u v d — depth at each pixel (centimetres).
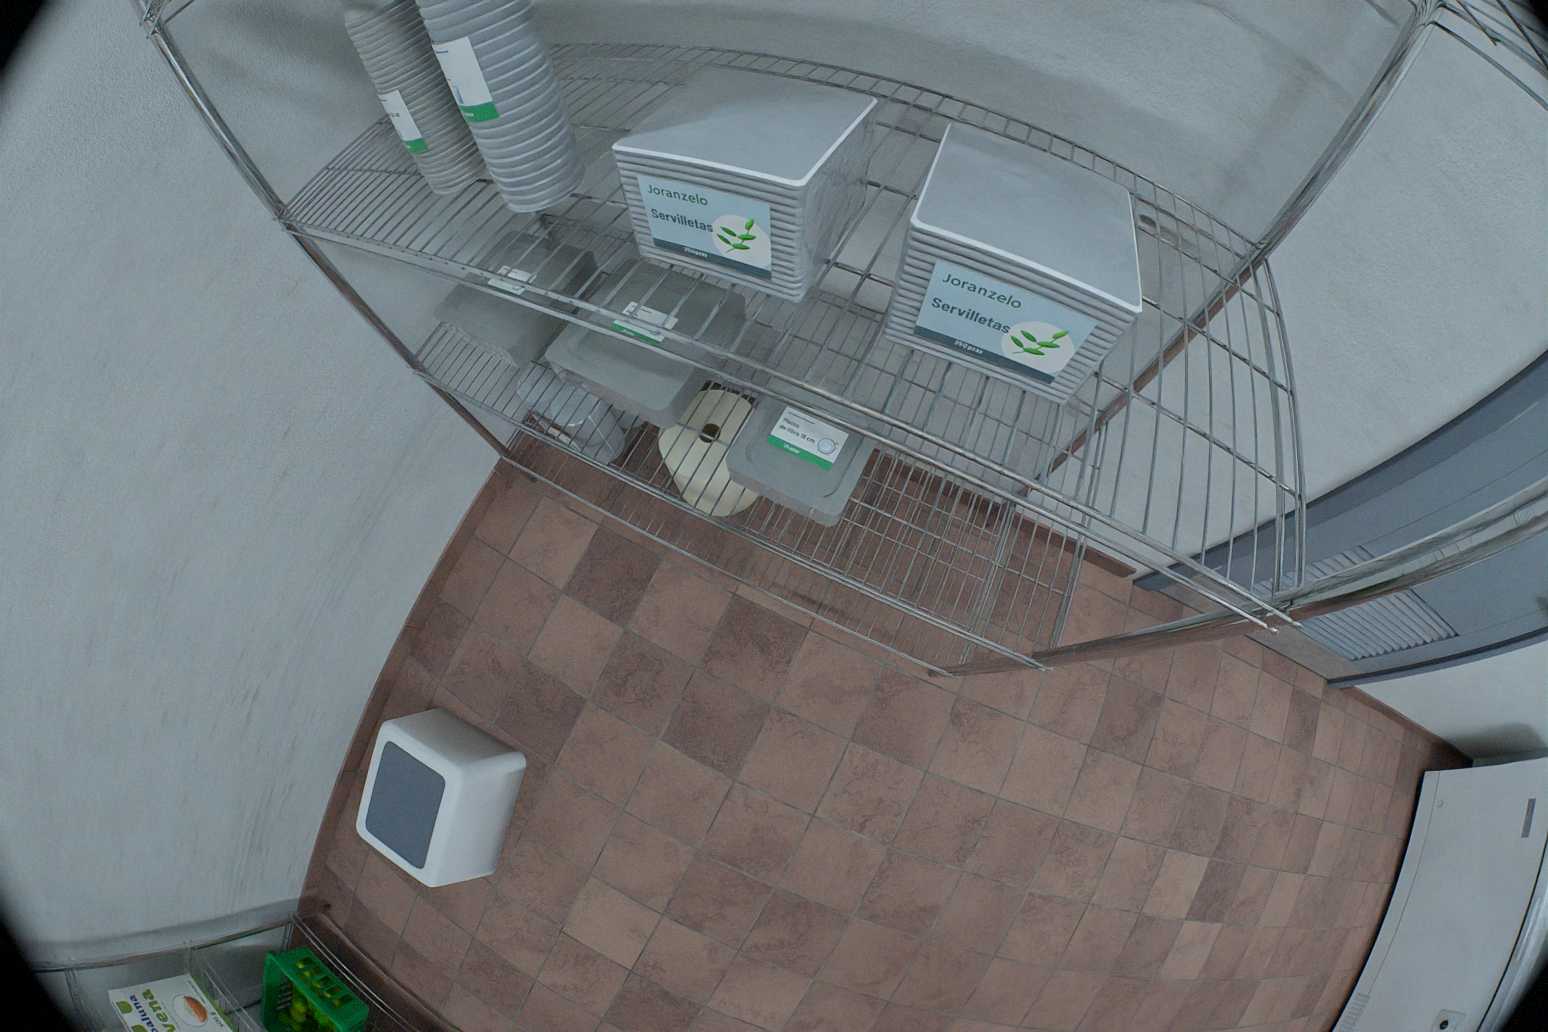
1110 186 23.9
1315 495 62.0
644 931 91.4
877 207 65.8
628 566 124.6
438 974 80.0
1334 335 40.3
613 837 100.2
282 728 74.3
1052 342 24.3
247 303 47.6
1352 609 76.2
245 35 23.3
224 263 40.8
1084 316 22.0
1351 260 31.7
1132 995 77.4
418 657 114.1
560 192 35.6
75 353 20.5
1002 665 73.0
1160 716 108.6
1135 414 74.9
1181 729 106.8
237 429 53.5
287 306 55.2
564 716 110.6
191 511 47.6
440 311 74.1
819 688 114.2
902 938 91.1
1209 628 31.5
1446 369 28.8
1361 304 34.4
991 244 21.1
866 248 73.8
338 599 86.9
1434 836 59.5
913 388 100.4
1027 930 89.8
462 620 118.4
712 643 118.0
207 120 23.5
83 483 25.9
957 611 120.7
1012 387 85.9
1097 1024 74.9
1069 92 38.7
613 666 115.5
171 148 23.3
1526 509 6.3
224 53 22.2
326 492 77.0
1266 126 28.2
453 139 33.5
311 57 35.5
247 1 19.7
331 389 70.6
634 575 123.8
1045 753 107.1
